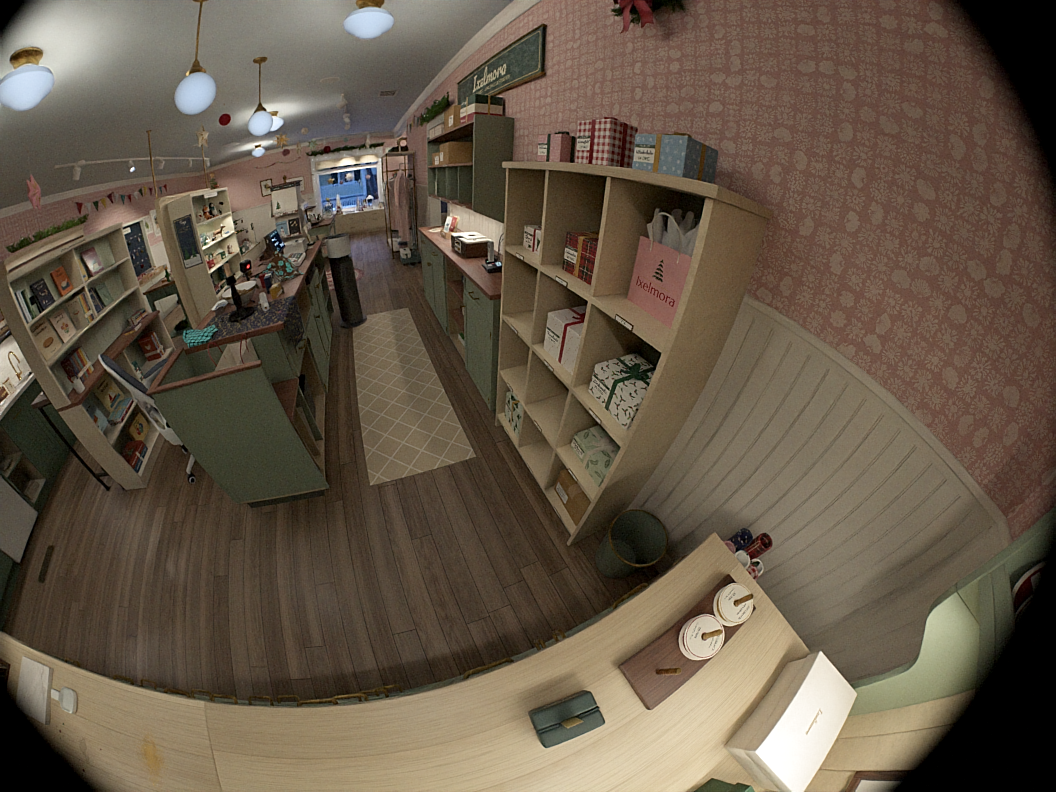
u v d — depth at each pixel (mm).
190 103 551
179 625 575
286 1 586
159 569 757
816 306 473
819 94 249
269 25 738
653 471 1143
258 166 5246
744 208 458
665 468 1087
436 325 3063
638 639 342
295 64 1398
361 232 7177
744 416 732
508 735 218
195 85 507
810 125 317
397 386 2266
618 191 683
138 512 960
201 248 2303
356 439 1817
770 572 588
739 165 556
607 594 1073
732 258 549
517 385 1601
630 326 731
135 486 1075
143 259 2892
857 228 315
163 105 949
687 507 980
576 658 330
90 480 913
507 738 213
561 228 1021
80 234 1243
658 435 900
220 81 1128
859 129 206
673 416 869
